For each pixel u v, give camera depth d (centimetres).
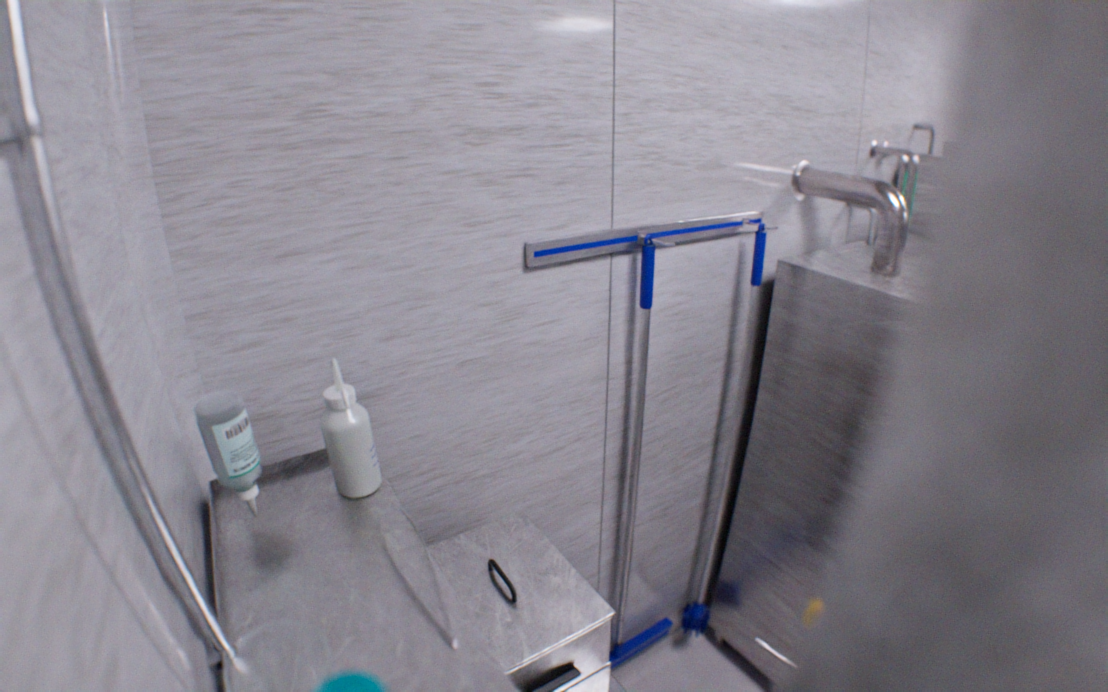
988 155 7.8
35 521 23.4
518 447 118.2
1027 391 8.0
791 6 120.1
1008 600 8.7
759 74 121.5
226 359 78.1
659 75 105.6
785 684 14.8
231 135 68.1
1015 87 7.1
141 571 38.3
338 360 89.1
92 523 31.5
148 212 64.8
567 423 124.0
